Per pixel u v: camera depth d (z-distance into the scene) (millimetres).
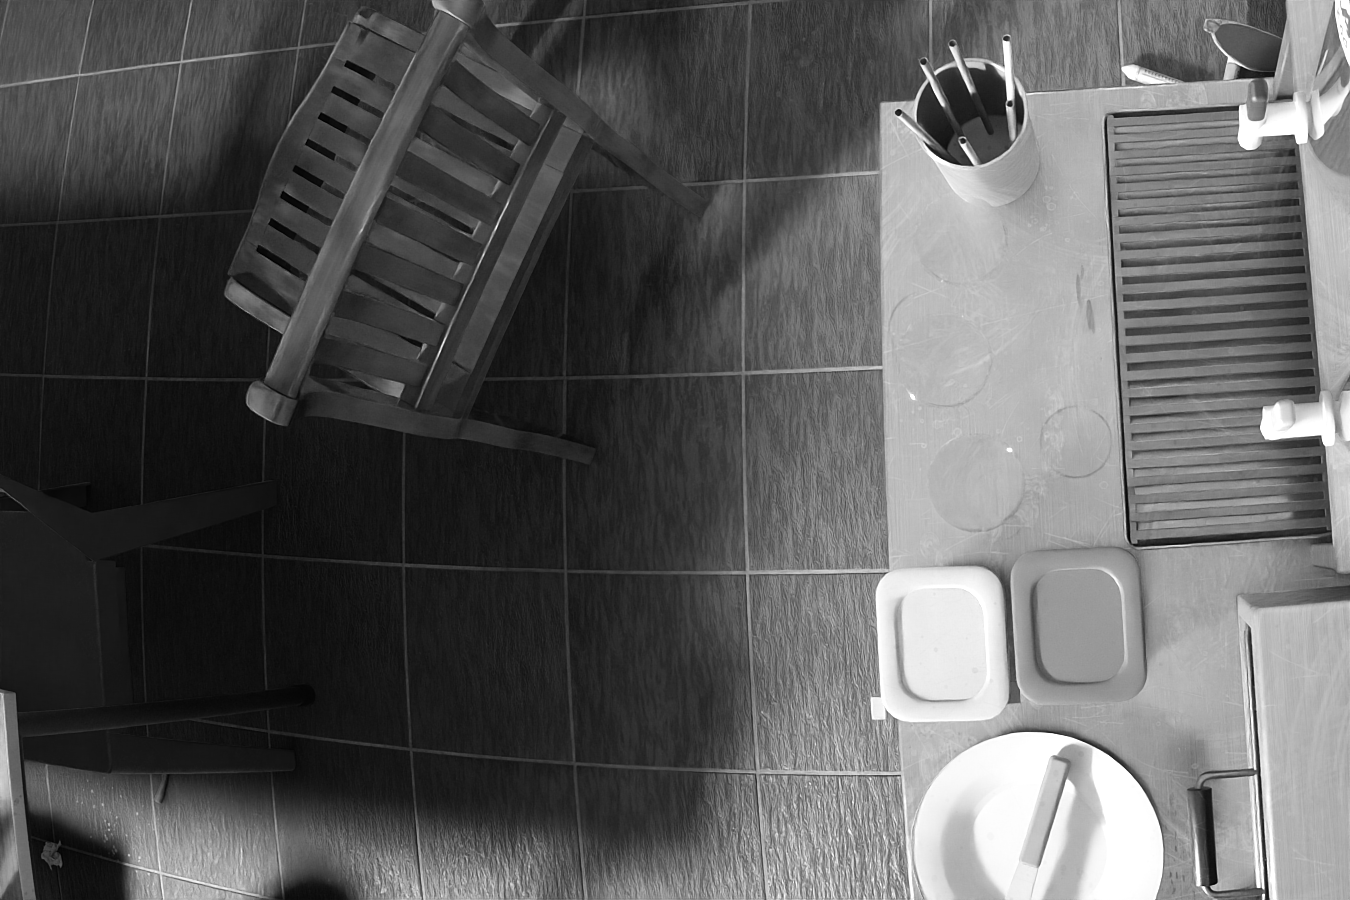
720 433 1940
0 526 1439
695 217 2032
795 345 1978
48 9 2142
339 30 2123
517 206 1505
